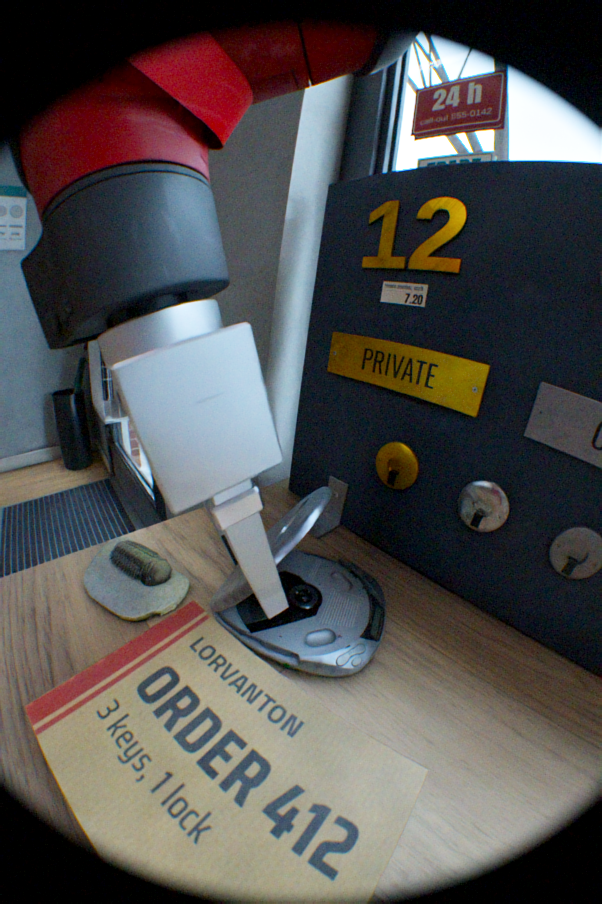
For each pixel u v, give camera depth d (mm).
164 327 104
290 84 73
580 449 180
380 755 103
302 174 276
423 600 286
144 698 112
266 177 293
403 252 244
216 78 59
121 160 64
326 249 301
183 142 75
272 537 222
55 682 146
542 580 220
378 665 215
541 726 153
